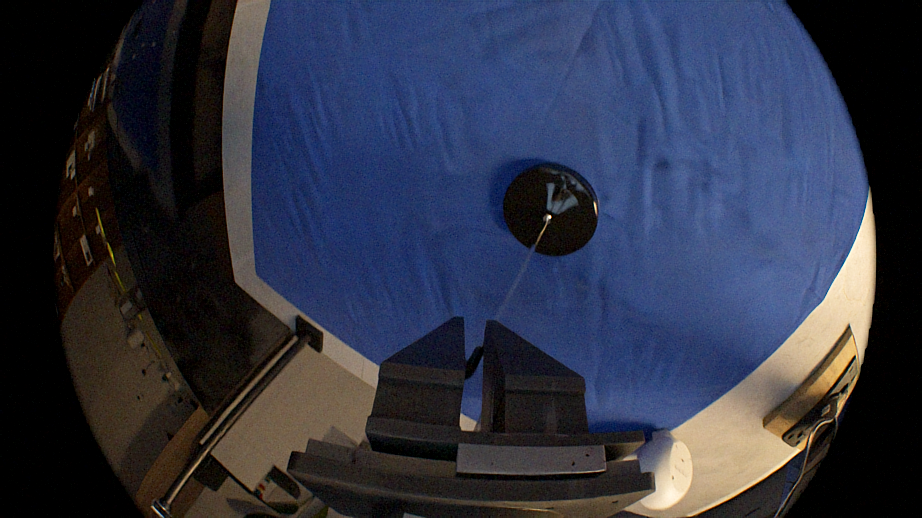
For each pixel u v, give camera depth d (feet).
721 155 0.773
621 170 0.928
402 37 0.955
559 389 0.343
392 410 0.321
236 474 5.051
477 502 0.255
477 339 1.507
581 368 1.367
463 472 0.273
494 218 1.174
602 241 1.061
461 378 0.347
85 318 6.830
